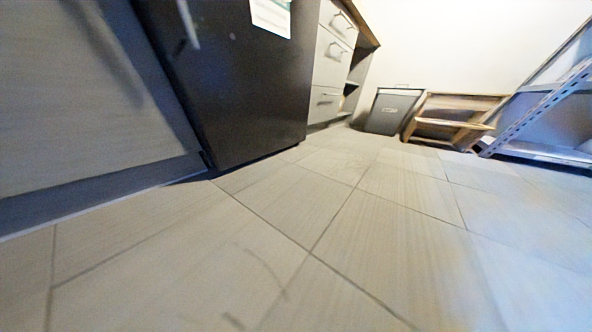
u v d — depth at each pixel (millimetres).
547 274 281
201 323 199
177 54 284
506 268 287
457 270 279
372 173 610
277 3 384
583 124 829
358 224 365
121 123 293
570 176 688
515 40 814
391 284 252
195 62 311
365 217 387
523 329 210
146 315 203
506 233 365
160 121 339
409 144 1023
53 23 201
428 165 714
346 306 223
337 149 852
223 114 410
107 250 278
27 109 215
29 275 237
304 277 255
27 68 202
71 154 263
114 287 228
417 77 1120
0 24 178
